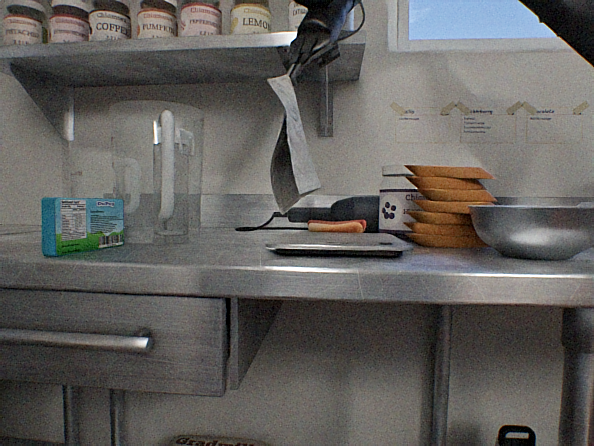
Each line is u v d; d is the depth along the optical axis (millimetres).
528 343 1099
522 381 1105
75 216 532
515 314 1099
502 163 1086
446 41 1154
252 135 1157
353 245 519
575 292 418
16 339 459
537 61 1065
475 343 1114
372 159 1124
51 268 481
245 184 1165
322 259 512
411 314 1130
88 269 476
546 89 1065
